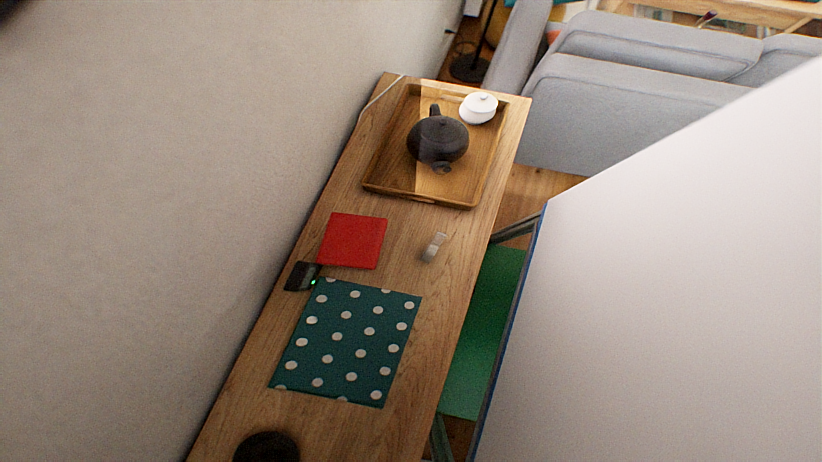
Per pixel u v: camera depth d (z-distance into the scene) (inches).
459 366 42.26
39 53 6.90
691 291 10.59
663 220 13.14
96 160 8.83
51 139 7.67
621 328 13.01
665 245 12.49
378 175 26.17
